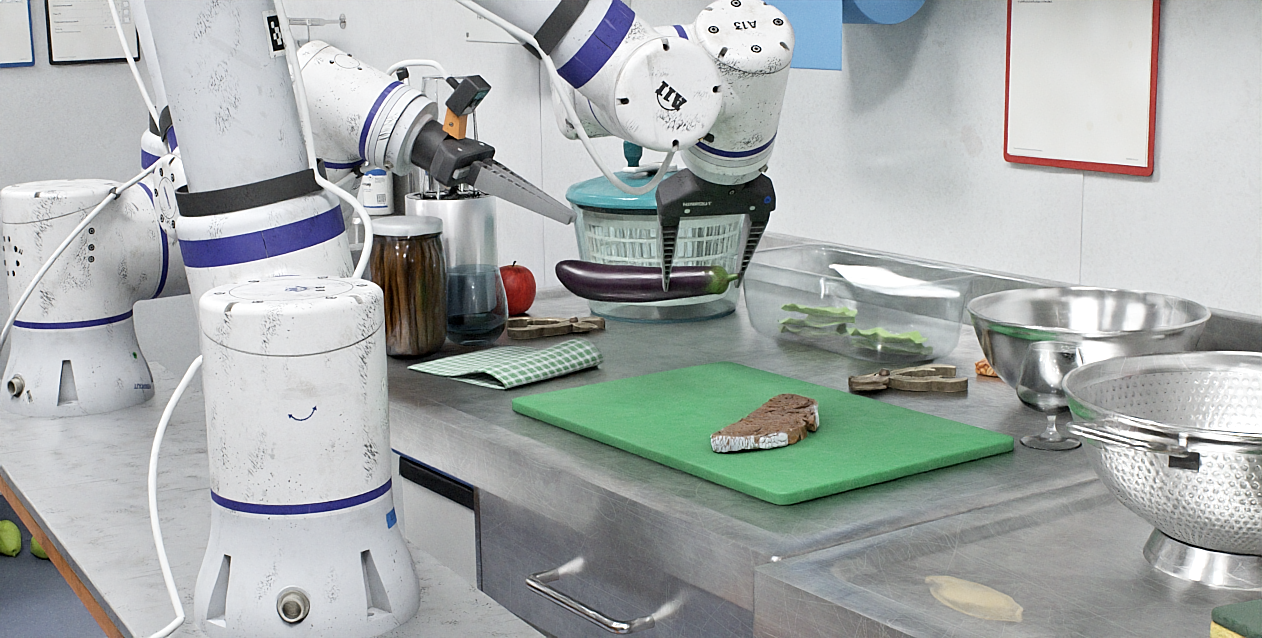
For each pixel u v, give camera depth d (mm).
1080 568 1370
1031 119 2148
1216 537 1300
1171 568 1351
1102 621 1260
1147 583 1335
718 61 1704
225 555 1522
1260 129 1897
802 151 2527
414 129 2048
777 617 1343
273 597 1492
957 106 2264
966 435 1716
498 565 1826
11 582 4132
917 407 1878
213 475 1526
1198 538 1319
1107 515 1500
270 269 1638
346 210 2154
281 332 1461
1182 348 1788
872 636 1253
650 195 2295
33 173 4333
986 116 2224
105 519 1864
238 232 1629
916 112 2327
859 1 2160
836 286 2460
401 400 1918
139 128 4464
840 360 2108
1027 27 2136
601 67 1569
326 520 1500
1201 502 1273
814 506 1541
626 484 1589
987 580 1348
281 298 1492
